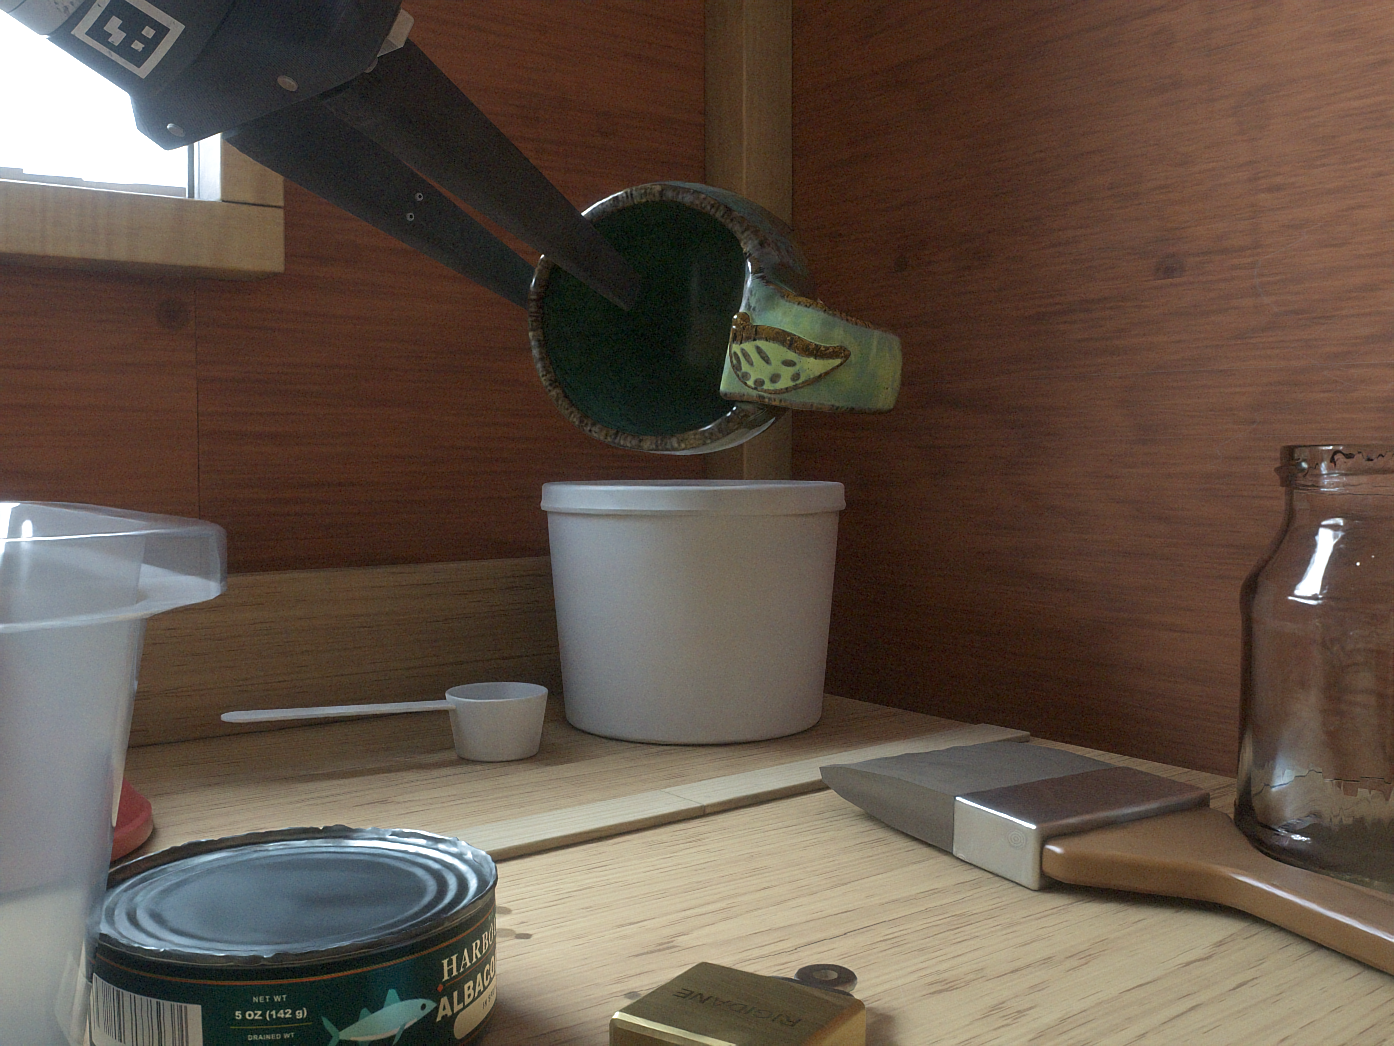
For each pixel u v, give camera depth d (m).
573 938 0.335
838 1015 0.253
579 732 0.584
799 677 0.572
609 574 0.555
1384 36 0.503
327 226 0.650
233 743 0.559
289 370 0.642
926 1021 0.285
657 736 0.556
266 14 0.337
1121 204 0.602
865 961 0.319
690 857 0.403
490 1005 0.276
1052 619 0.642
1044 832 0.368
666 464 0.781
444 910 0.268
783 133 0.776
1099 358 0.615
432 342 0.687
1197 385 0.575
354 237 0.659
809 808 0.458
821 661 0.590
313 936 0.254
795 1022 0.249
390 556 0.678
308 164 0.416
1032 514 0.649
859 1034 0.258
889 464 0.727
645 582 0.548
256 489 0.634
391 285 0.672
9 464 0.567
